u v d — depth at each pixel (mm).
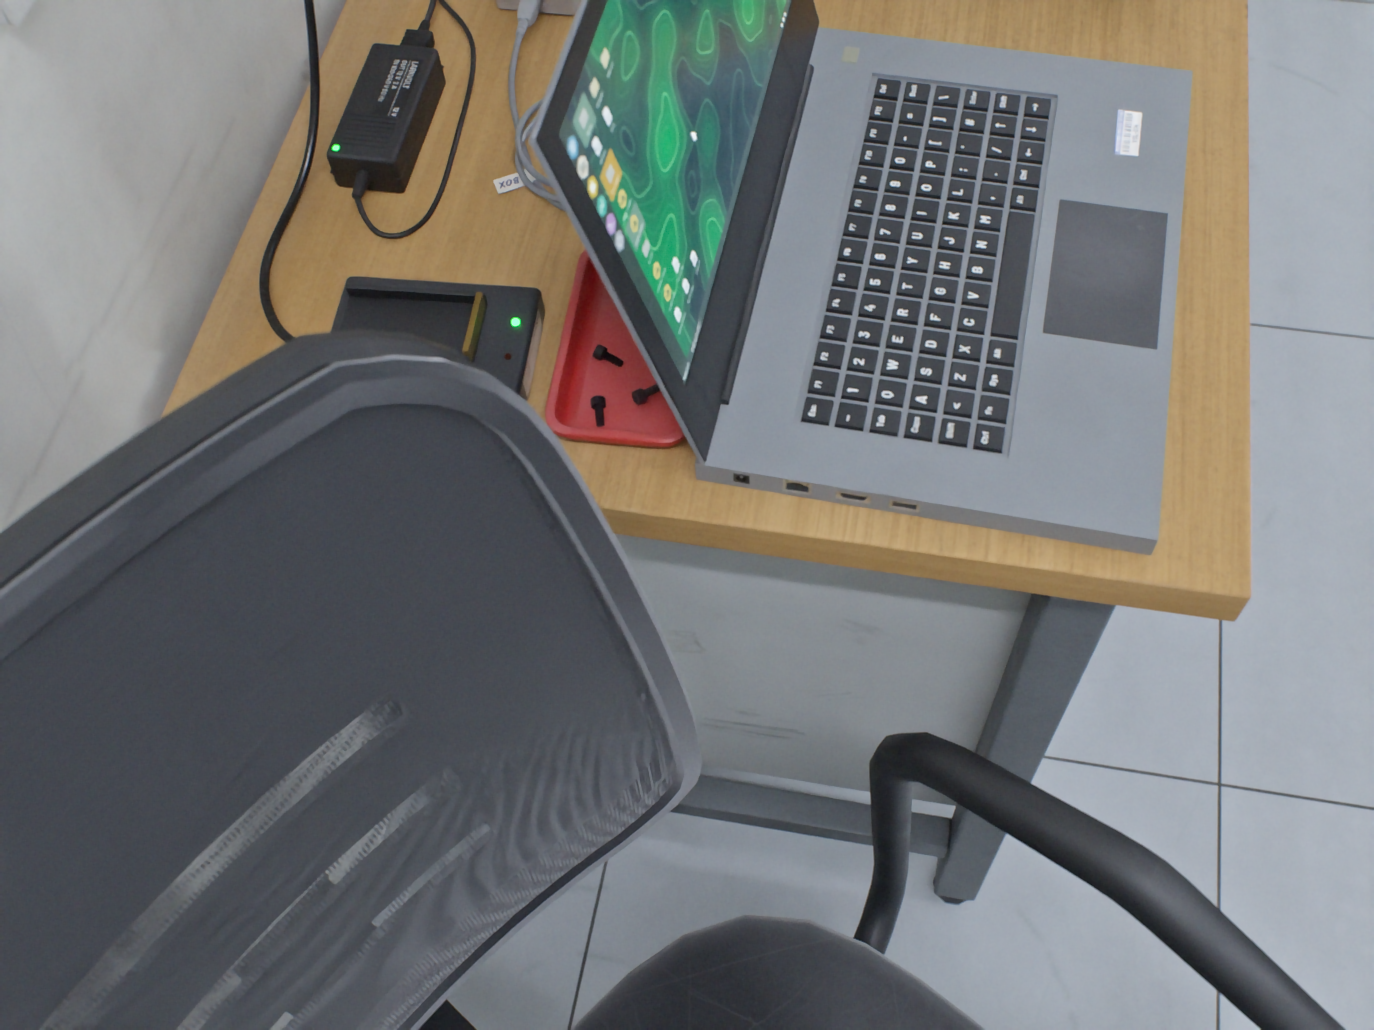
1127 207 830
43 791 510
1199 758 1465
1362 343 1714
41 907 525
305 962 662
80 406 756
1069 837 723
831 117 877
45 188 700
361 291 804
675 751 798
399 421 541
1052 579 742
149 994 612
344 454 535
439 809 676
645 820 863
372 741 649
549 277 847
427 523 572
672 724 757
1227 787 1448
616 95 636
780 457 755
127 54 754
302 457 546
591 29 608
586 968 1388
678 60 701
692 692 1161
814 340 796
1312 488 1617
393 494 577
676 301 709
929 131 867
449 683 627
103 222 754
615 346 815
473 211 876
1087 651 872
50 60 690
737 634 1047
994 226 827
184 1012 605
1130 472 740
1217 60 910
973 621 958
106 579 517
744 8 786
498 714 695
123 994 572
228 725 581
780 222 837
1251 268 1778
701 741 1255
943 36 933
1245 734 1476
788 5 857
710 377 753
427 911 729
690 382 727
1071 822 728
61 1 692
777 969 908
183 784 577
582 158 606
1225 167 865
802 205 842
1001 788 752
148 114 782
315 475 532
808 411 769
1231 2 936
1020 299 800
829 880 1420
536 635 673
